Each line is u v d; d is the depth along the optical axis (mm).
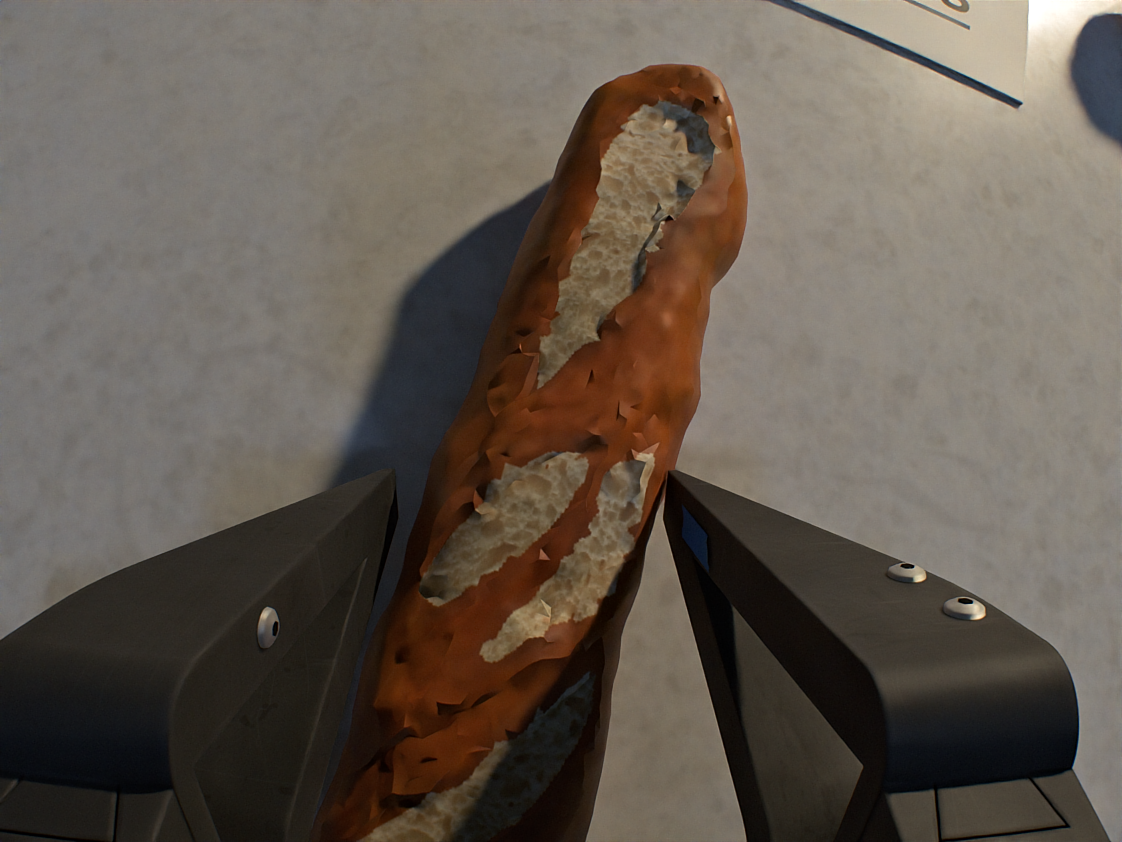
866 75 196
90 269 156
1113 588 173
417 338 163
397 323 163
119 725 67
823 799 102
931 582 92
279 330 159
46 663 69
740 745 110
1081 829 66
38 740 67
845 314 178
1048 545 173
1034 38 209
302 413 156
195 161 165
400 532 153
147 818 65
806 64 194
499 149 175
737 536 110
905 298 182
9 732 67
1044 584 170
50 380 150
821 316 177
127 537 146
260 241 163
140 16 171
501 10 184
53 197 158
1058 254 192
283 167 167
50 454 147
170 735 68
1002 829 67
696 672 155
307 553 101
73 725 67
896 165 190
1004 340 183
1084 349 186
